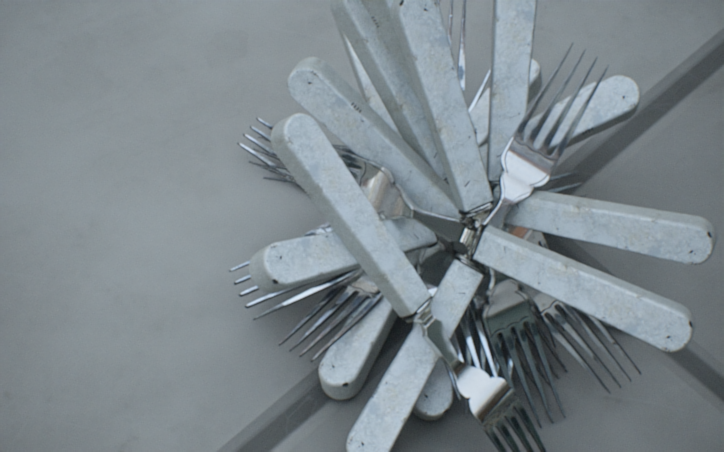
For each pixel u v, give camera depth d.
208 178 0.768
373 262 0.665
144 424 0.695
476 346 0.736
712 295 0.766
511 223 0.700
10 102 0.778
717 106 0.830
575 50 0.839
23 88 0.784
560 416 0.721
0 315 0.715
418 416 0.710
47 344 0.710
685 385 0.738
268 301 0.735
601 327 0.711
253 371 0.715
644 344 0.747
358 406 0.712
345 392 0.705
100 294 0.727
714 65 0.845
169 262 0.740
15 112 0.775
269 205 0.764
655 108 0.824
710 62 0.846
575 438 0.716
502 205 0.690
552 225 0.694
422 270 0.713
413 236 0.696
